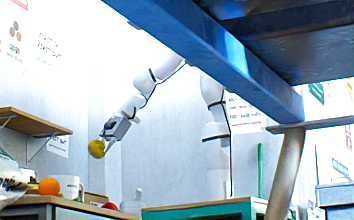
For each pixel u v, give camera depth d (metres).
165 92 4.486
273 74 0.808
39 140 3.924
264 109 0.838
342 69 0.820
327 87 5.188
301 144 0.897
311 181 4.416
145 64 4.592
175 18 0.590
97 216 3.085
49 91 4.094
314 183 4.473
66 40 4.348
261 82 0.764
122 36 4.710
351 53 0.772
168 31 0.608
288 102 0.844
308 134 4.521
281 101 0.819
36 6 4.122
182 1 0.609
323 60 0.790
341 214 1.052
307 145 4.459
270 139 4.161
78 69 4.414
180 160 4.321
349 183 1.055
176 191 4.272
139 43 4.651
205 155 3.169
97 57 4.507
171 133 4.393
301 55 0.772
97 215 3.141
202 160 4.272
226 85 0.748
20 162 3.736
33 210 2.817
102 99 4.409
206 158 3.161
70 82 4.308
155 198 4.306
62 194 3.078
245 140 4.214
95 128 4.369
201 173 4.250
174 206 2.977
